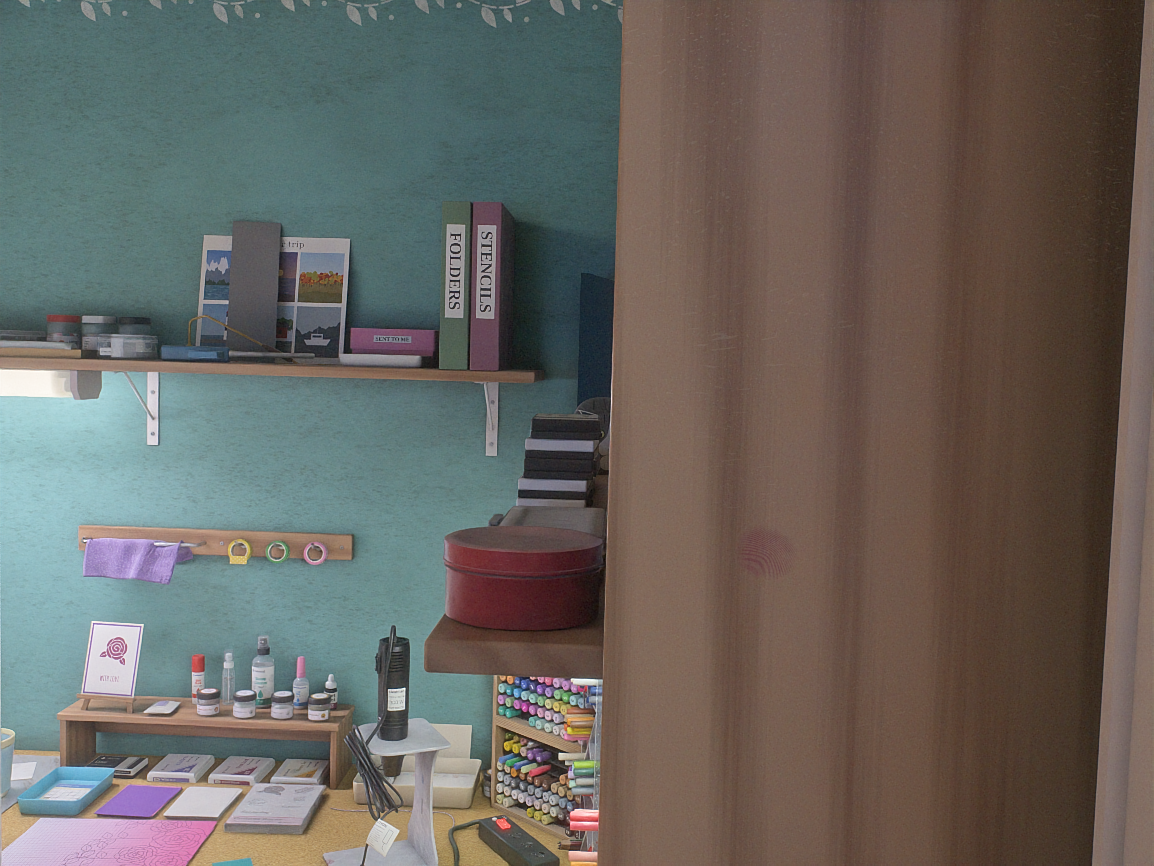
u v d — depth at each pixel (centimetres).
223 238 223.7
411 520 226.0
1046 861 33.7
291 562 227.8
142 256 225.0
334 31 220.2
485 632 63.6
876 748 33.7
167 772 217.8
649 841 34.2
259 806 203.5
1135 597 28.2
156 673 230.6
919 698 33.5
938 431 33.0
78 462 228.5
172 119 222.9
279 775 217.7
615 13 217.5
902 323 32.8
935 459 33.0
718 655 33.7
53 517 229.5
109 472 228.3
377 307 223.5
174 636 229.9
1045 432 32.8
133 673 219.4
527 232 221.1
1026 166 32.3
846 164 32.6
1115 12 31.9
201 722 216.1
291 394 225.4
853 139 32.5
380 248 222.6
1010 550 33.1
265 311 217.6
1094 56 32.0
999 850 33.7
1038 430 32.8
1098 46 32.0
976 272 32.6
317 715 215.9
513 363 222.9
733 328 33.0
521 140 219.9
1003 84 32.2
